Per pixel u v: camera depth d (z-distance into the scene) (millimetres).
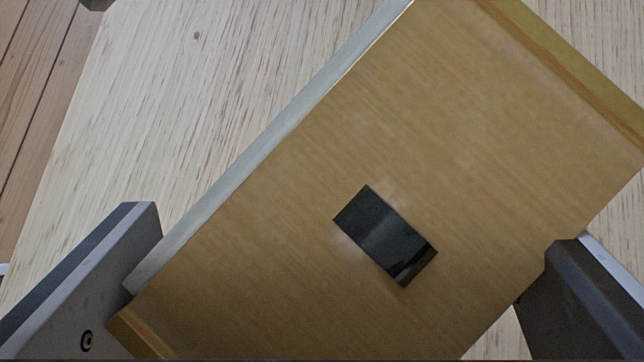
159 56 307
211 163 278
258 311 89
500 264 87
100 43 316
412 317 88
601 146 87
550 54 85
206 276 90
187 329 90
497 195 87
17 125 1216
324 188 89
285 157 90
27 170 1168
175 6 320
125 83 303
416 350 87
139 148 286
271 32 305
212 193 94
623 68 273
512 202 87
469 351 230
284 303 89
